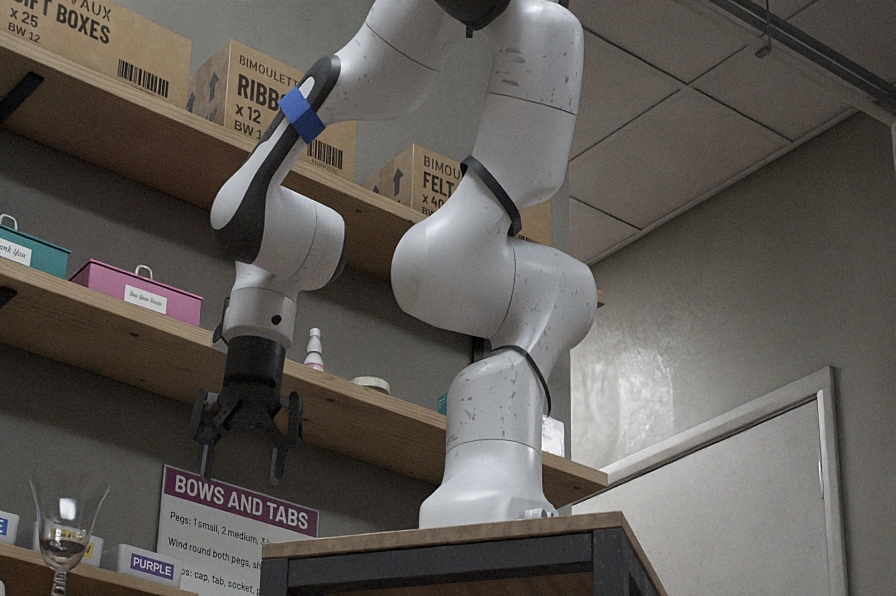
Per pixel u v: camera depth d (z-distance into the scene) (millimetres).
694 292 5069
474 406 1966
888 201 4553
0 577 2407
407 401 3181
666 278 5185
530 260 2046
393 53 2135
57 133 2817
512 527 1731
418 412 2921
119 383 2808
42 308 2590
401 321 3229
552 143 2028
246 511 2883
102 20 2764
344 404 2866
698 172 5017
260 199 2157
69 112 2764
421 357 3234
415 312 2026
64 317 2614
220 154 2863
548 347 2023
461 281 2005
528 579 1836
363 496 3053
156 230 2941
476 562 1730
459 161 3449
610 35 4461
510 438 1949
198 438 2241
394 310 3226
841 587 4336
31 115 2774
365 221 3041
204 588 2789
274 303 2256
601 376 5312
